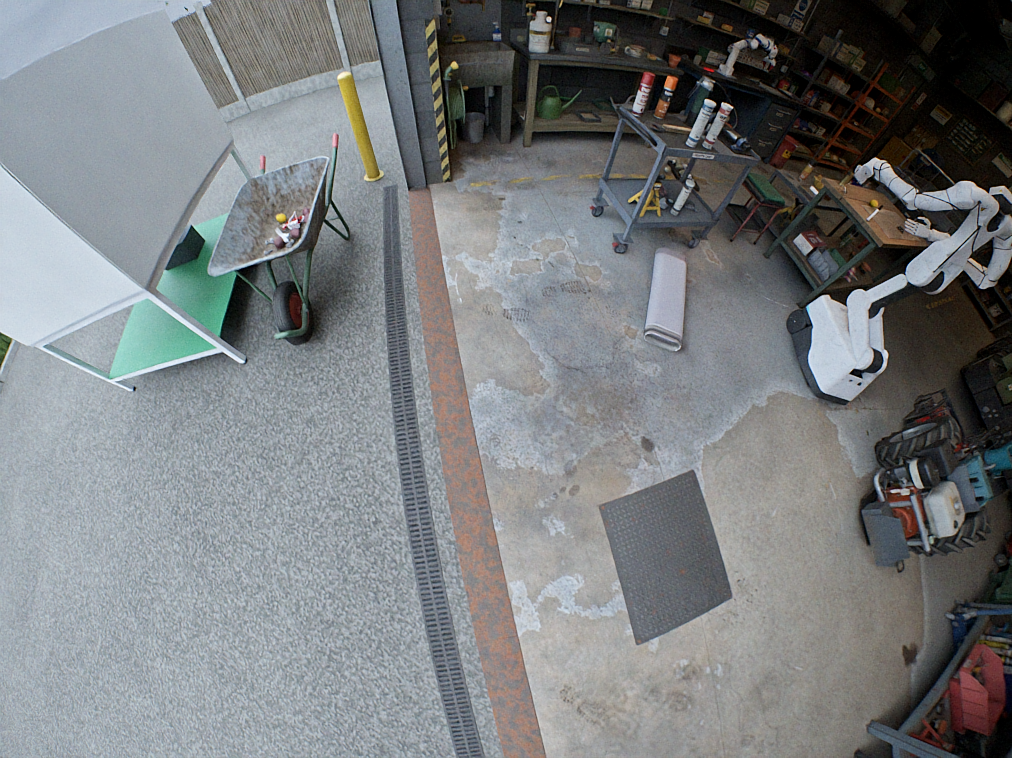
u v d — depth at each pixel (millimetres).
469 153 2483
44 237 501
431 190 2231
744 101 2339
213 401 1500
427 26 1225
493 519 1273
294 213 1659
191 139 1088
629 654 992
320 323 1712
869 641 794
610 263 1890
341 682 941
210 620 998
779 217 2063
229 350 1452
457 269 1862
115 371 1330
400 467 1369
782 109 2090
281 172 1508
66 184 494
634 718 852
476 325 1687
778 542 1141
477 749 820
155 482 1275
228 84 3087
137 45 604
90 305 818
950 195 514
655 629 1031
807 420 1411
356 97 1705
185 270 1667
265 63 3051
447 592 1140
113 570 1018
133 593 985
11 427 1325
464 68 1860
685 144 1224
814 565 1059
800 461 1311
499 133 2503
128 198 770
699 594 1080
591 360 1594
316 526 1245
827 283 1504
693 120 1317
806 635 903
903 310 1838
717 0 1558
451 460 1381
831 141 2574
